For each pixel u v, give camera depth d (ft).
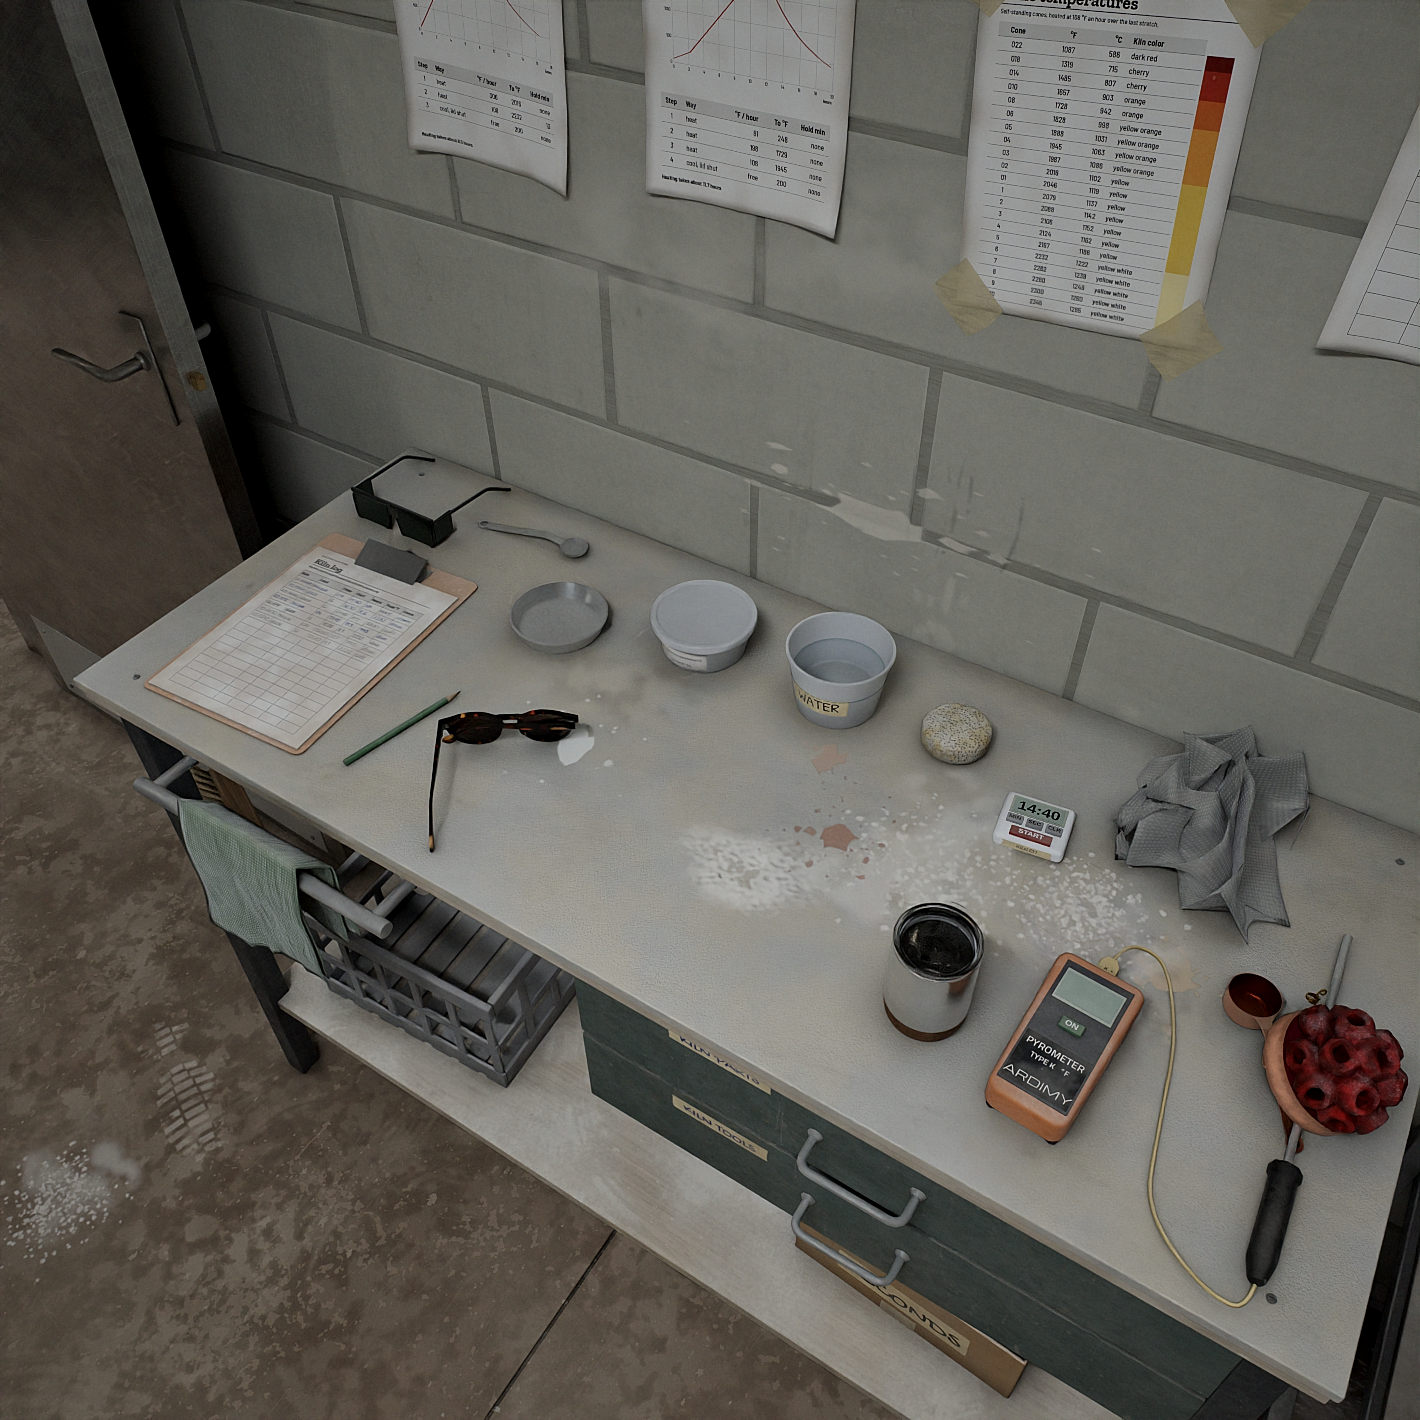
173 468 5.559
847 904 3.734
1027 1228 3.100
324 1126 6.225
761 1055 3.373
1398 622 3.538
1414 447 3.224
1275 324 3.228
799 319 4.042
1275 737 4.008
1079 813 3.984
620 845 3.906
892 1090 3.296
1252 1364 3.005
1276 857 3.839
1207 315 3.309
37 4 4.119
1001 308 3.613
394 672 4.495
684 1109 3.974
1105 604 4.057
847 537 4.498
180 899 7.249
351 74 4.454
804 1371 5.389
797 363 4.150
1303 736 3.947
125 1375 5.402
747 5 3.479
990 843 3.898
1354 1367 5.380
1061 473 3.849
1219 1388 3.167
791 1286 5.016
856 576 4.590
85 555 6.801
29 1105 6.321
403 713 4.342
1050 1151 3.170
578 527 5.122
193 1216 5.903
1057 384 3.674
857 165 3.599
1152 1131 3.206
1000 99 3.258
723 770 4.133
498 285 4.694
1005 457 3.925
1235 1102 3.262
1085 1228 3.028
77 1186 6.014
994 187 3.410
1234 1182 3.107
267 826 7.645
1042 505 3.957
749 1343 5.473
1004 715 4.308
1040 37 3.114
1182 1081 3.307
